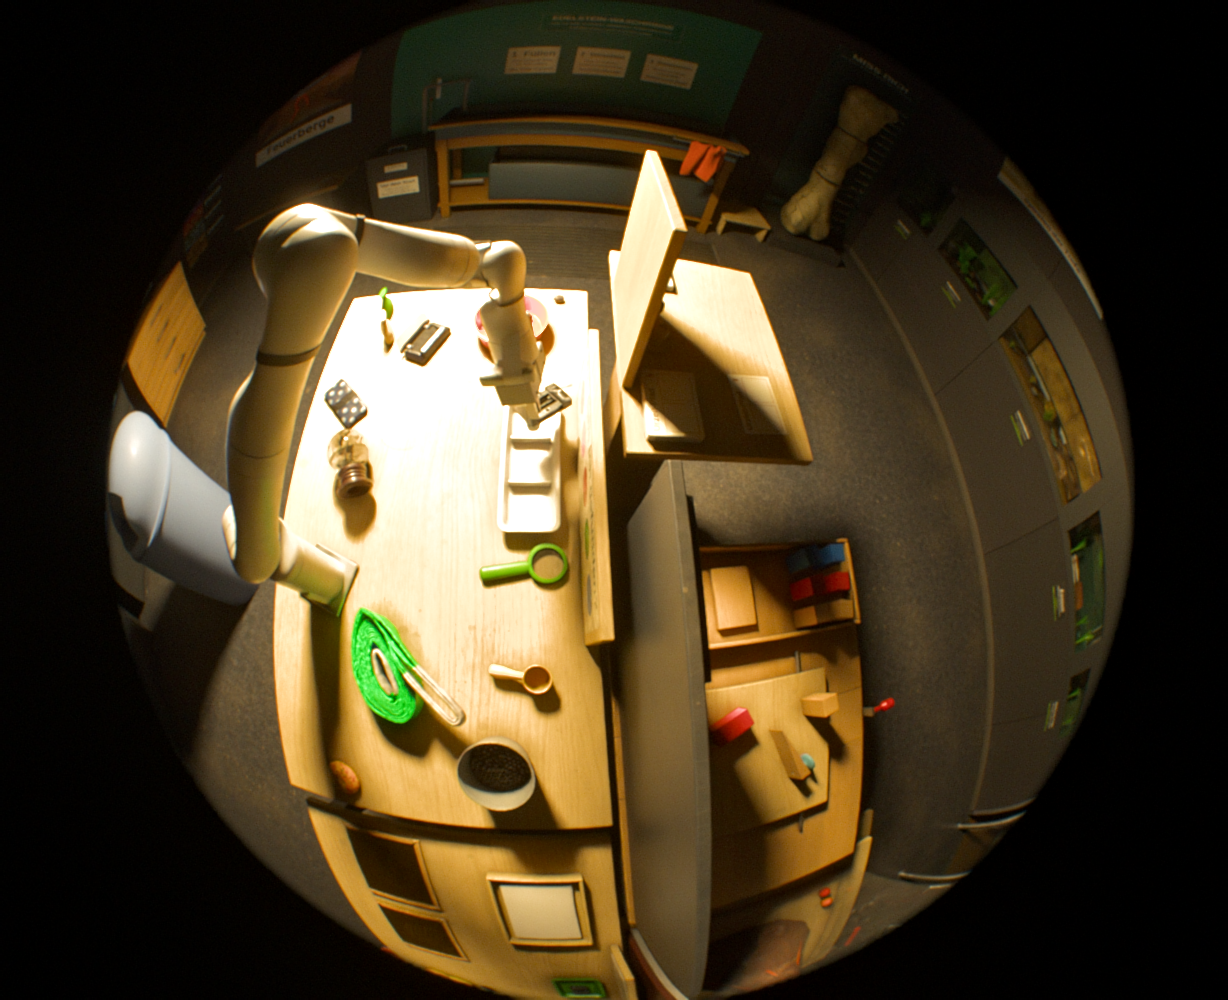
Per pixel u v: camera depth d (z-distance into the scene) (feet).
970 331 6.191
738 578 2.849
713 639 2.705
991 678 5.291
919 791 4.369
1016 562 5.250
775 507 5.877
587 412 2.366
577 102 5.968
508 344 1.907
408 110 5.076
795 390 6.879
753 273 8.109
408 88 4.382
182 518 2.303
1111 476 2.378
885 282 8.739
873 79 3.635
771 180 8.041
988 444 6.141
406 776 1.892
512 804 1.752
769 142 6.900
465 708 2.165
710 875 0.974
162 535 1.930
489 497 2.697
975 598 6.082
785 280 8.296
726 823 2.103
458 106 5.456
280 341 0.780
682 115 6.381
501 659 2.328
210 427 4.528
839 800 2.316
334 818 1.671
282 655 1.966
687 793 1.180
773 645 2.756
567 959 1.438
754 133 6.706
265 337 0.736
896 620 5.554
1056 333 3.542
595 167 6.672
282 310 0.712
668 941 1.051
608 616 1.816
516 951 1.408
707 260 7.915
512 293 1.714
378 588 2.323
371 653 2.015
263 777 2.837
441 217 7.267
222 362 5.001
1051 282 3.119
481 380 1.966
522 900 1.697
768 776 2.278
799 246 8.747
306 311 0.784
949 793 4.334
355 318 3.059
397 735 1.993
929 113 3.755
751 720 2.307
